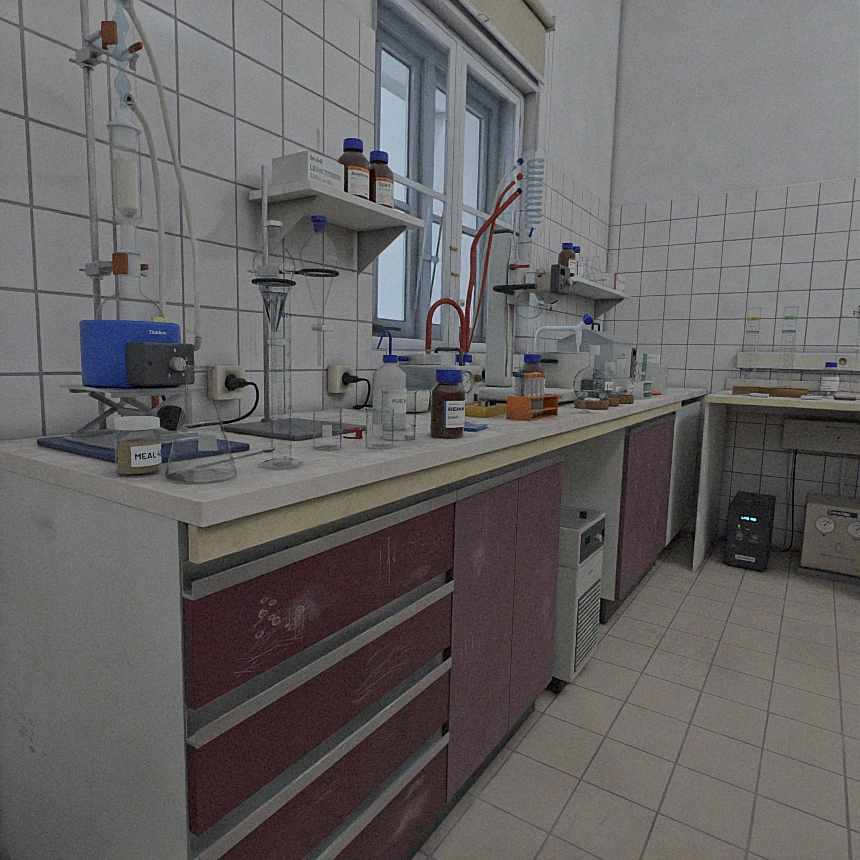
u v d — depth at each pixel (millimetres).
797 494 3319
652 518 2703
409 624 1068
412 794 1129
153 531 706
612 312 3804
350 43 1686
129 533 737
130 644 760
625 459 2260
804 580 2900
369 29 1747
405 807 1112
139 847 793
